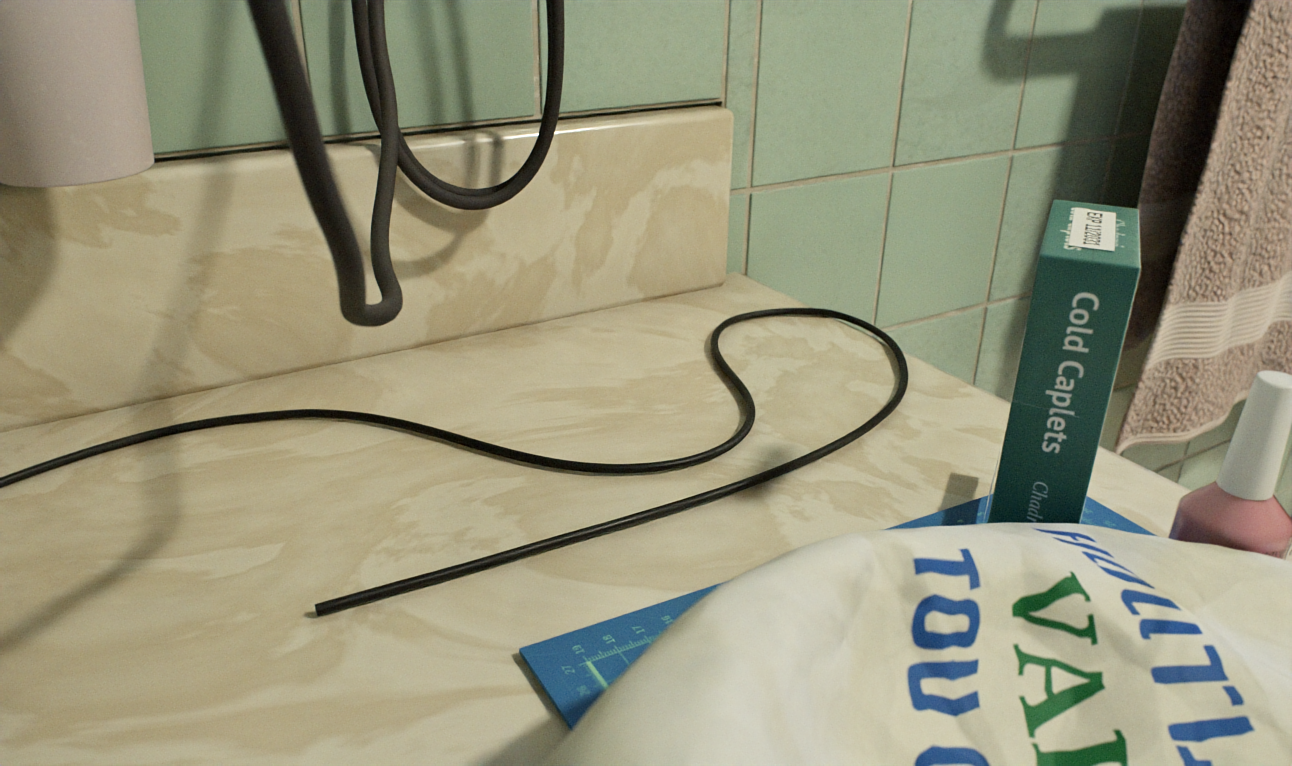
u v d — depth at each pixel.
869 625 0.230
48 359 0.417
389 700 0.284
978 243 0.715
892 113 0.625
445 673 0.294
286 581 0.332
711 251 0.577
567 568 0.341
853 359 0.501
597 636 0.305
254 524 0.362
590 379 0.475
